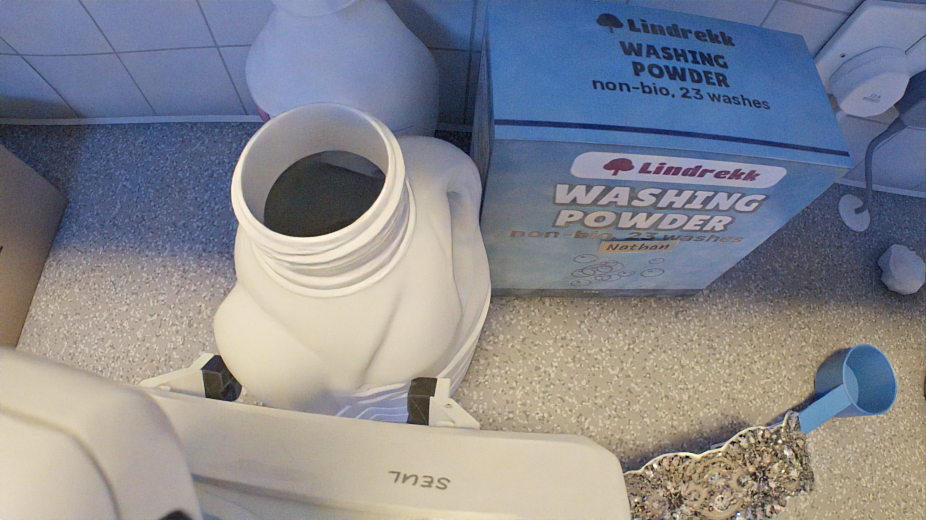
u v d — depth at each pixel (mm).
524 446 147
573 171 251
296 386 173
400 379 194
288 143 153
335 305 155
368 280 155
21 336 392
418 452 142
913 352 425
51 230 421
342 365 175
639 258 352
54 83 414
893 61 303
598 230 311
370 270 150
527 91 235
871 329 431
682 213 289
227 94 441
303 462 133
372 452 140
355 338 163
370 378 191
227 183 452
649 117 234
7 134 465
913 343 428
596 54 246
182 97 443
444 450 143
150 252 426
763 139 234
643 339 420
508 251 341
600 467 138
